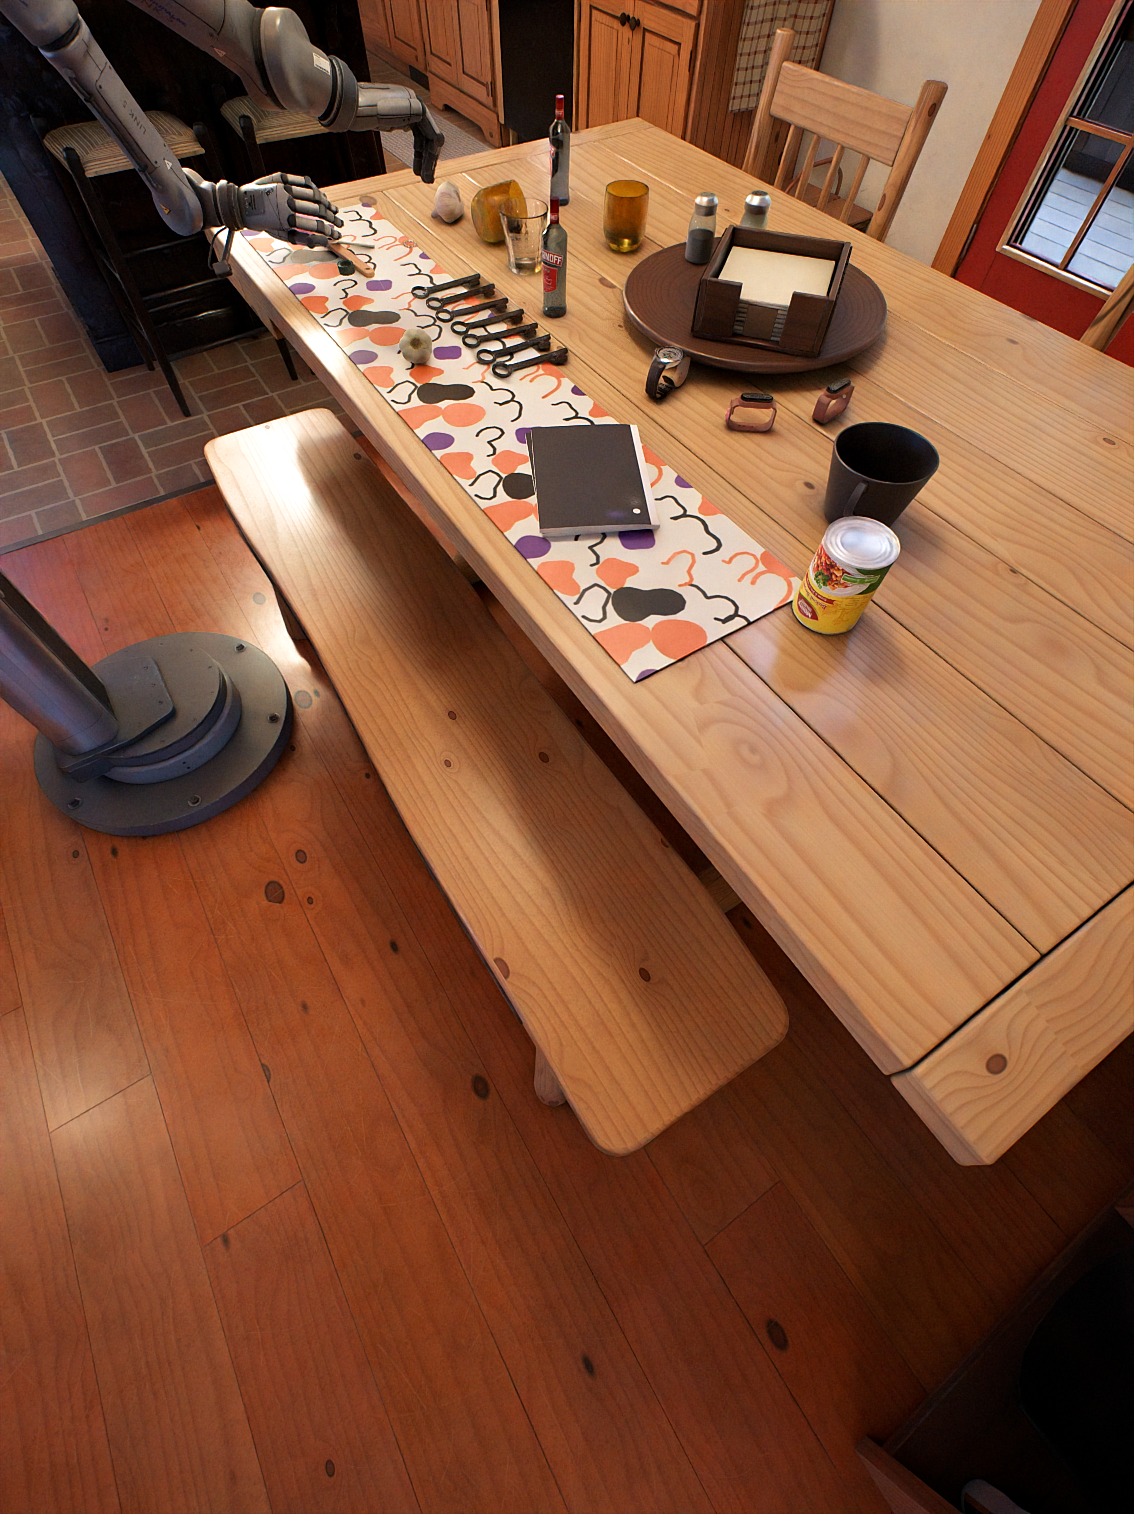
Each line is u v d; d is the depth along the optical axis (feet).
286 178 3.712
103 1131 3.819
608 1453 3.155
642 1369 3.321
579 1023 2.728
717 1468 3.135
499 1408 3.230
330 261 4.038
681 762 2.214
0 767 5.067
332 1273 3.490
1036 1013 1.808
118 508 6.635
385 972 4.288
